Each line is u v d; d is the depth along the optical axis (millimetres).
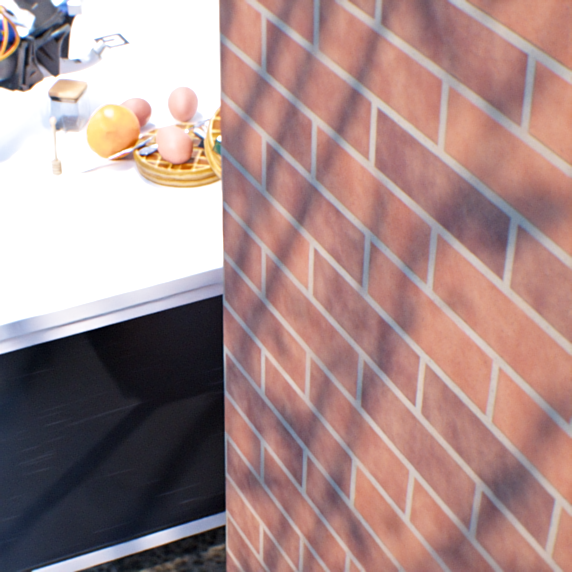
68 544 2557
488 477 1326
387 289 1412
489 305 1239
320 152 1462
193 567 2814
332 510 1704
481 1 1111
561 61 1037
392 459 1511
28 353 3000
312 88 1436
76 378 2928
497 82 1125
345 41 1342
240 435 1931
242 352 1835
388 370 1461
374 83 1314
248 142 1626
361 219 1421
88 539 2565
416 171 1291
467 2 1130
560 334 1146
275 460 1835
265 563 1983
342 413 1599
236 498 2019
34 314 2193
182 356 2971
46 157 2568
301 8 1405
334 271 1514
